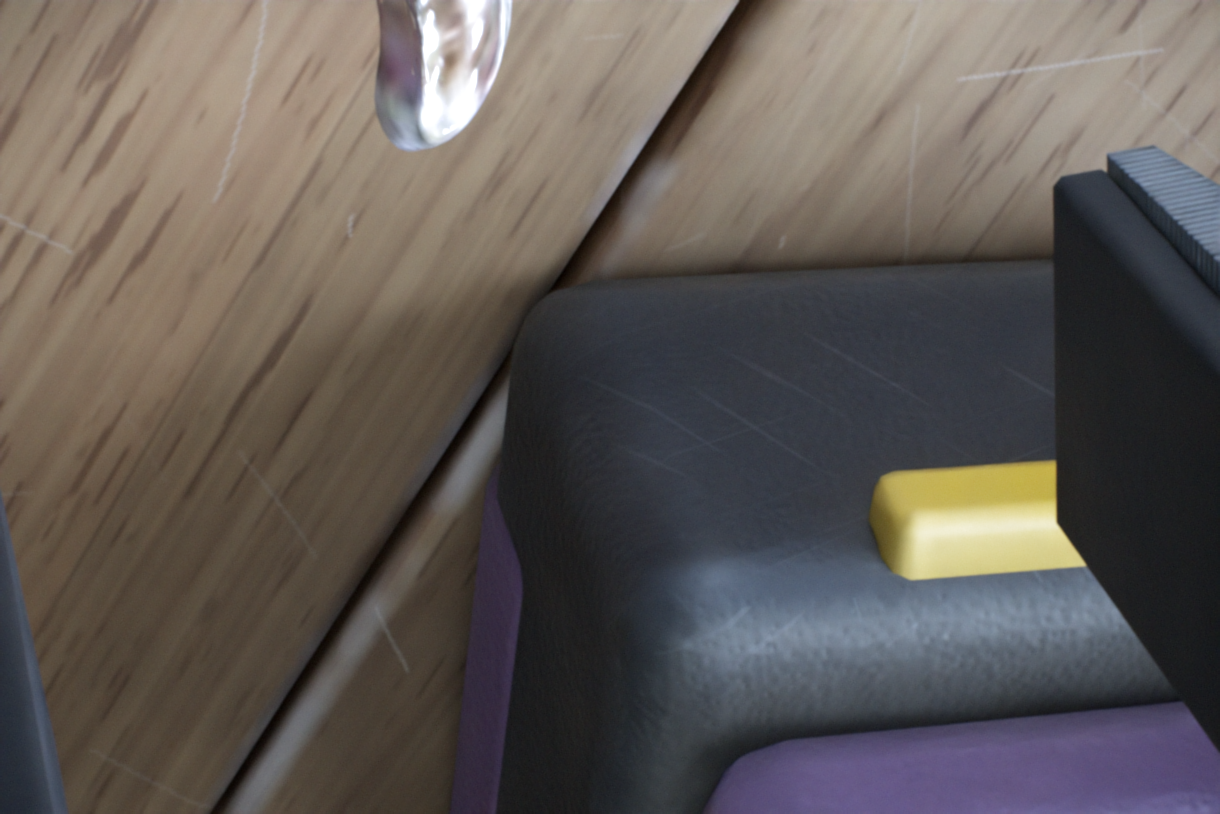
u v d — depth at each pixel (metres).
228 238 0.281
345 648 0.316
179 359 0.287
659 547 0.259
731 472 0.266
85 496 0.294
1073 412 0.104
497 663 0.298
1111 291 0.098
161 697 0.312
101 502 0.295
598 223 0.295
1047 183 0.300
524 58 0.277
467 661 0.310
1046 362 0.284
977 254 0.304
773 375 0.278
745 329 0.283
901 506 0.258
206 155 0.275
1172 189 0.099
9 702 0.081
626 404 0.273
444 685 0.321
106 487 0.294
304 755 0.322
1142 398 0.097
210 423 0.293
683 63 0.282
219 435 0.294
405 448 0.300
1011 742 0.258
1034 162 0.299
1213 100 0.299
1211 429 0.092
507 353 0.298
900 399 0.277
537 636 0.284
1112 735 0.260
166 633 0.307
